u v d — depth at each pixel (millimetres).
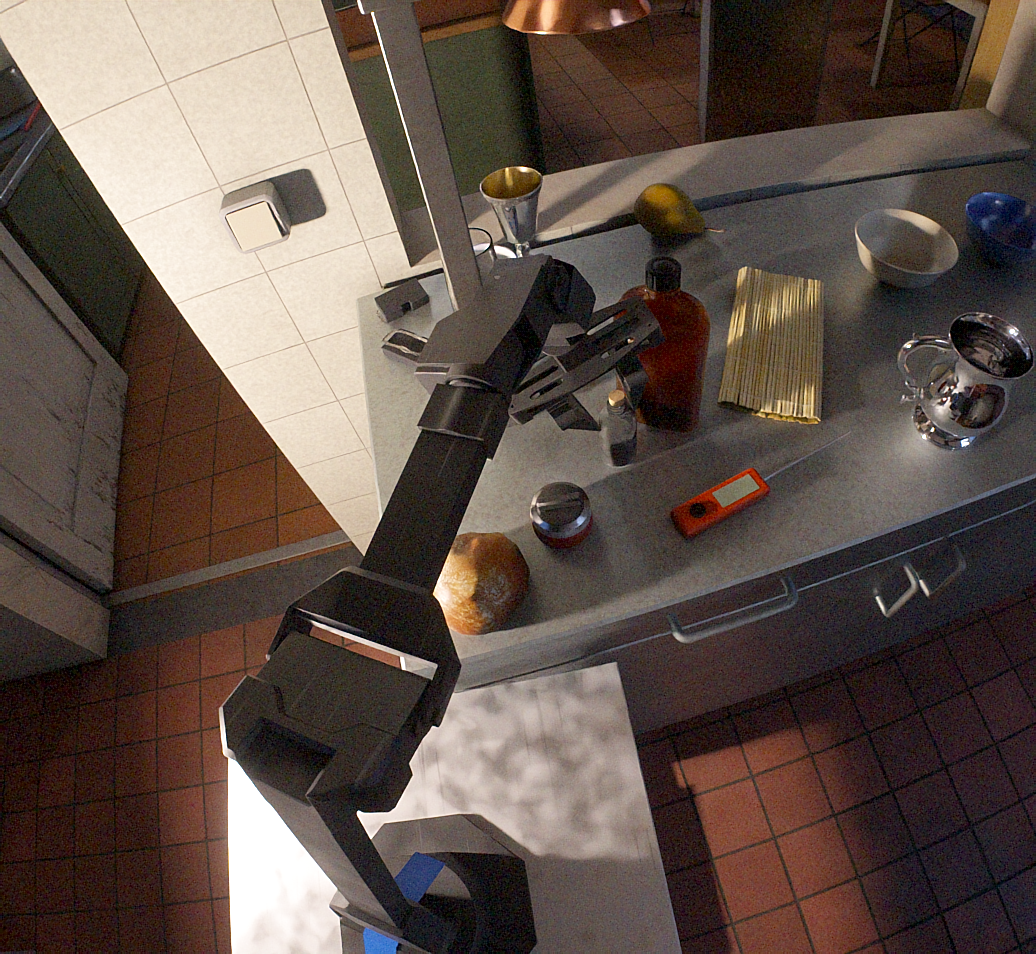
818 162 959
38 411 1715
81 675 1681
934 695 1362
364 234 851
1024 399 659
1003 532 844
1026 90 923
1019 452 623
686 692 1086
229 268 833
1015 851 1130
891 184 912
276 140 705
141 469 2101
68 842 1402
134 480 2078
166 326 2544
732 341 751
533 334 431
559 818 618
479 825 623
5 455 1503
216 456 2079
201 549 1877
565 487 634
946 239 745
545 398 536
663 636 761
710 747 1390
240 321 912
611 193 962
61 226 2056
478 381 400
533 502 632
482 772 654
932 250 770
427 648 321
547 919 563
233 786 670
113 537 1929
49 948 1241
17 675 1676
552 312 448
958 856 1154
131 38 552
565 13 456
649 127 2899
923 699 1362
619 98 3114
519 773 649
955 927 1074
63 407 1863
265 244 776
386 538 361
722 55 2247
